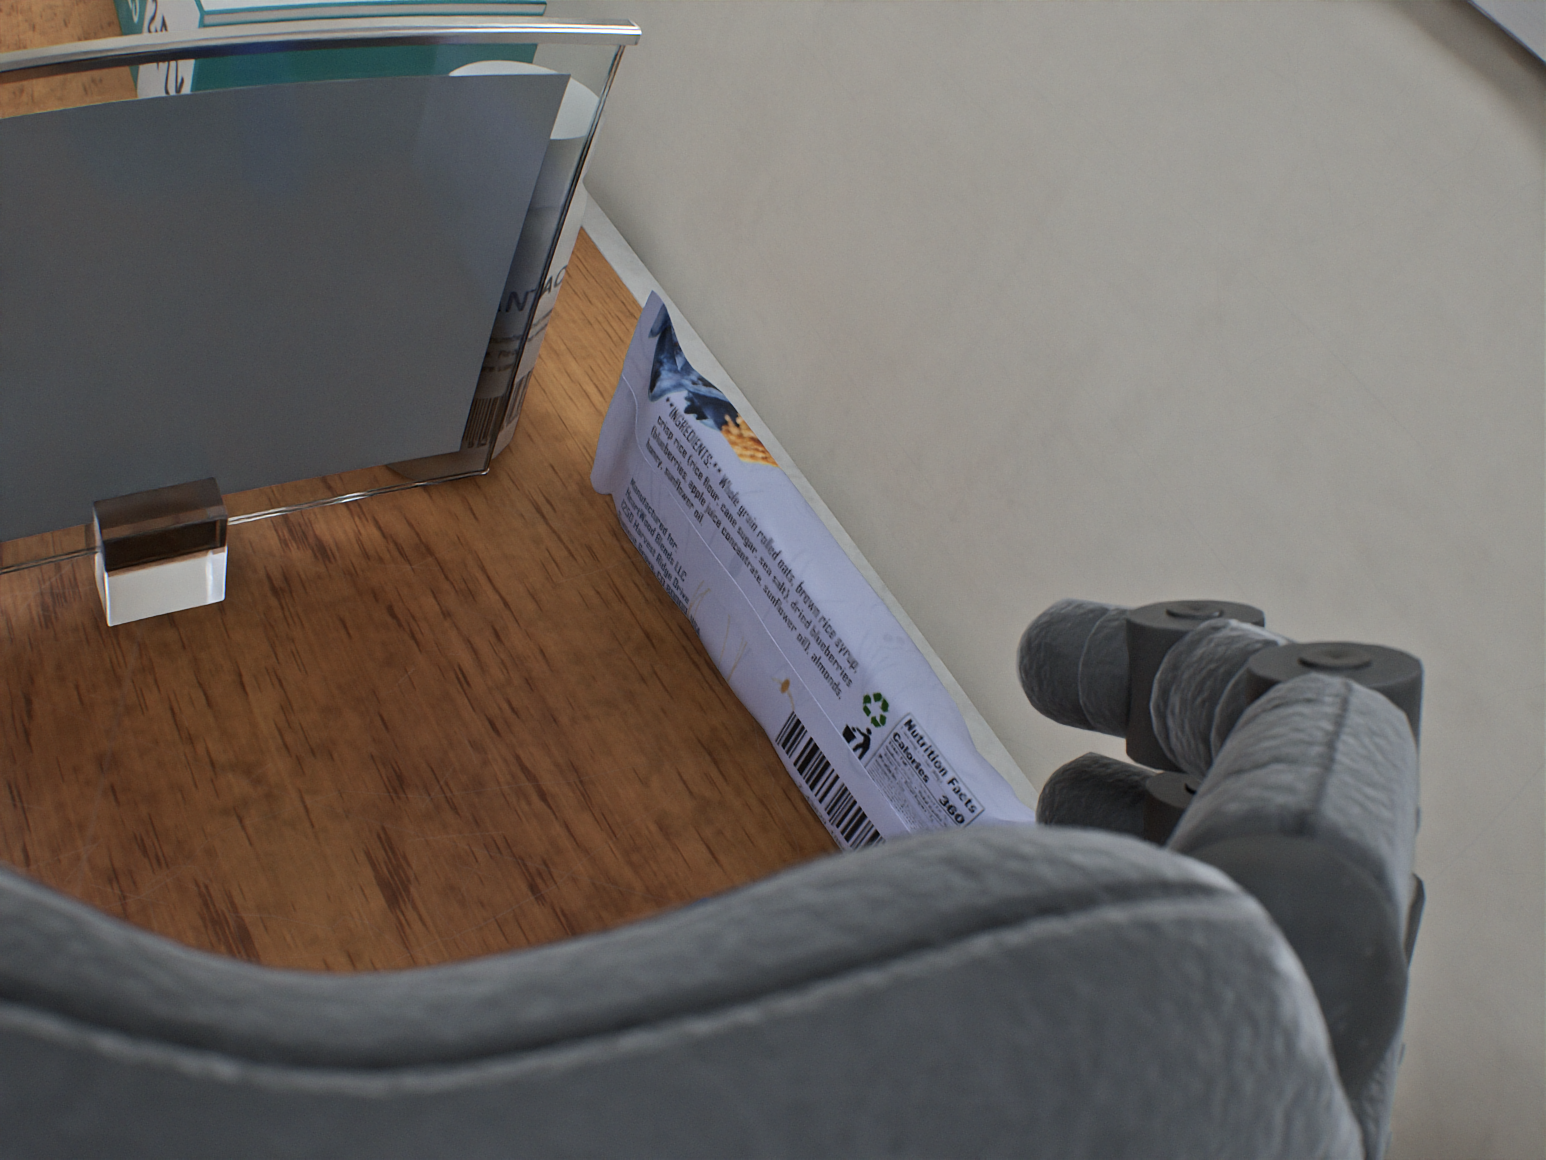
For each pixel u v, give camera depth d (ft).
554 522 1.049
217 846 0.752
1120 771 0.487
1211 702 0.370
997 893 0.172
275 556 0.920
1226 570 0.893
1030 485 1.030
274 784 0.799
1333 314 0.776
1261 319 0.824
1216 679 0.371
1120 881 0.180
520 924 0.803
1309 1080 0.173
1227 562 0.891
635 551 1.061
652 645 1.002
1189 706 0.381
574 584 1.013
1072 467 0.991
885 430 1.153
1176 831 0.260
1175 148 0.844
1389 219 0.724
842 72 1.091
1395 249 0.726
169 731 0.790
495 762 0.879
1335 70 0.724
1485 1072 0.761
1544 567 0.686
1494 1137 0.755
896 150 1.063
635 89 1.347
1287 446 0.830
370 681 0.882
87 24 1.314
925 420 1.110
